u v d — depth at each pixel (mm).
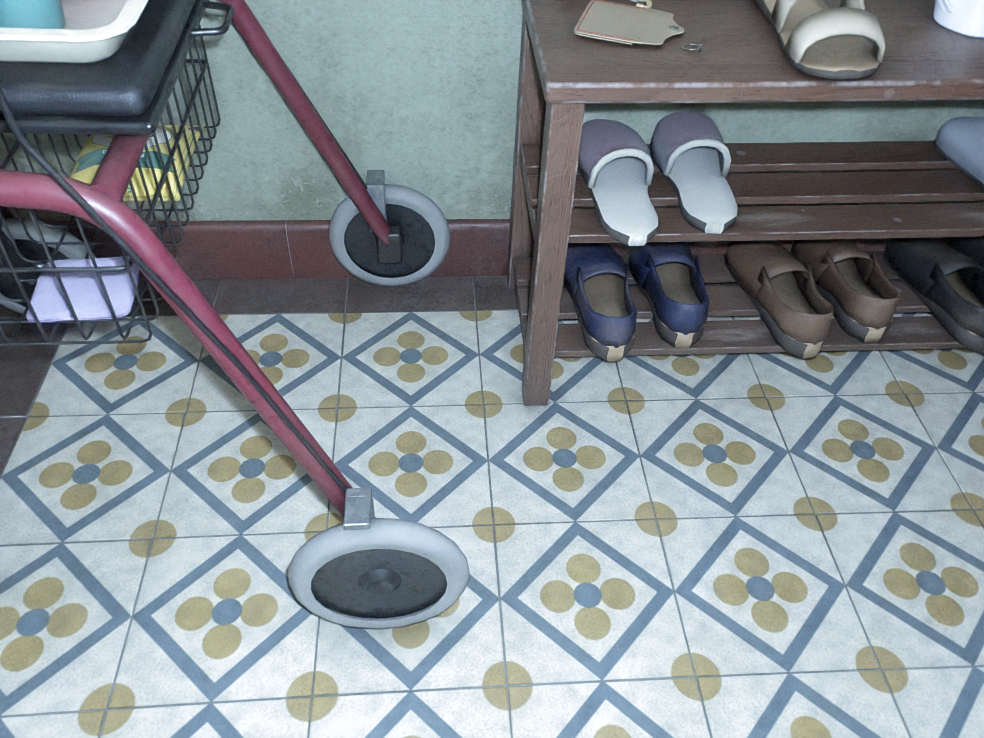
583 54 866
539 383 1124
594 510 1035
